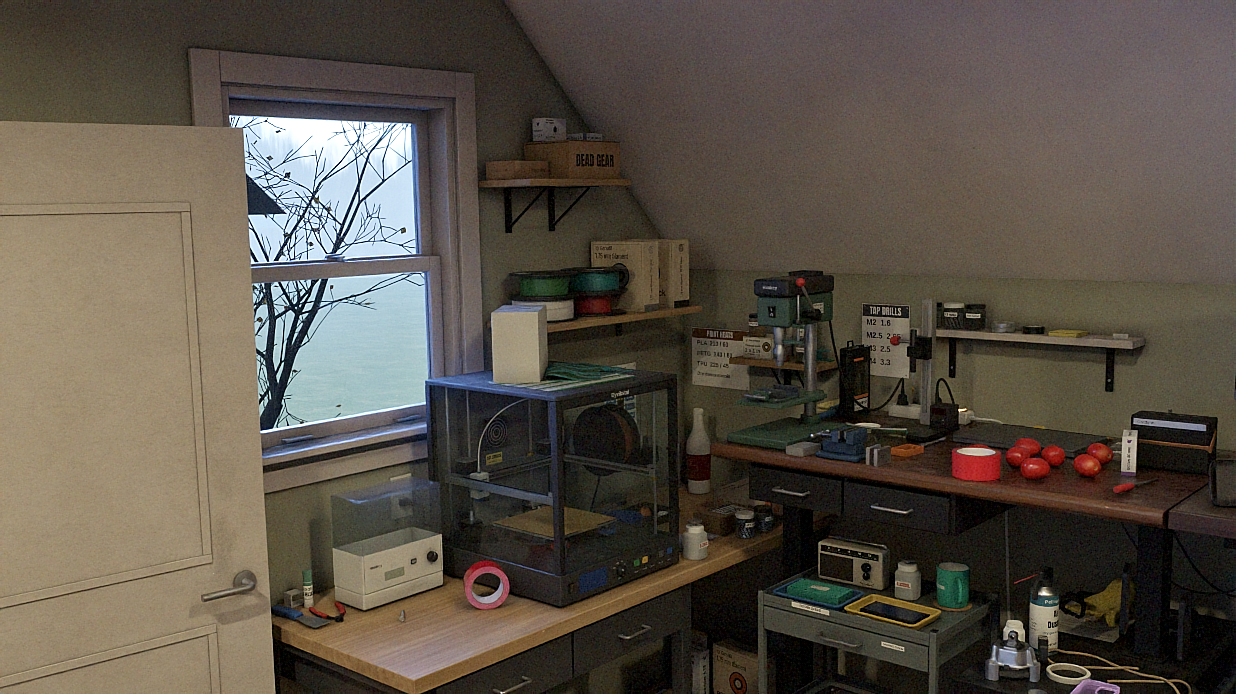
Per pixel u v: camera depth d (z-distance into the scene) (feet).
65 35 8.040
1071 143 9.166
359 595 9.315
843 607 9.690
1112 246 9.850
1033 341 10.367
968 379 11.158
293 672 9.314
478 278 10.940
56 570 7.827
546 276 10.741
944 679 11.658
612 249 11.866
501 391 9.461
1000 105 9.196
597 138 11.470
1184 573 10.039
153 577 8.253
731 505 11.699
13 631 7.684
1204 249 9.397
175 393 8.248
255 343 8.602
